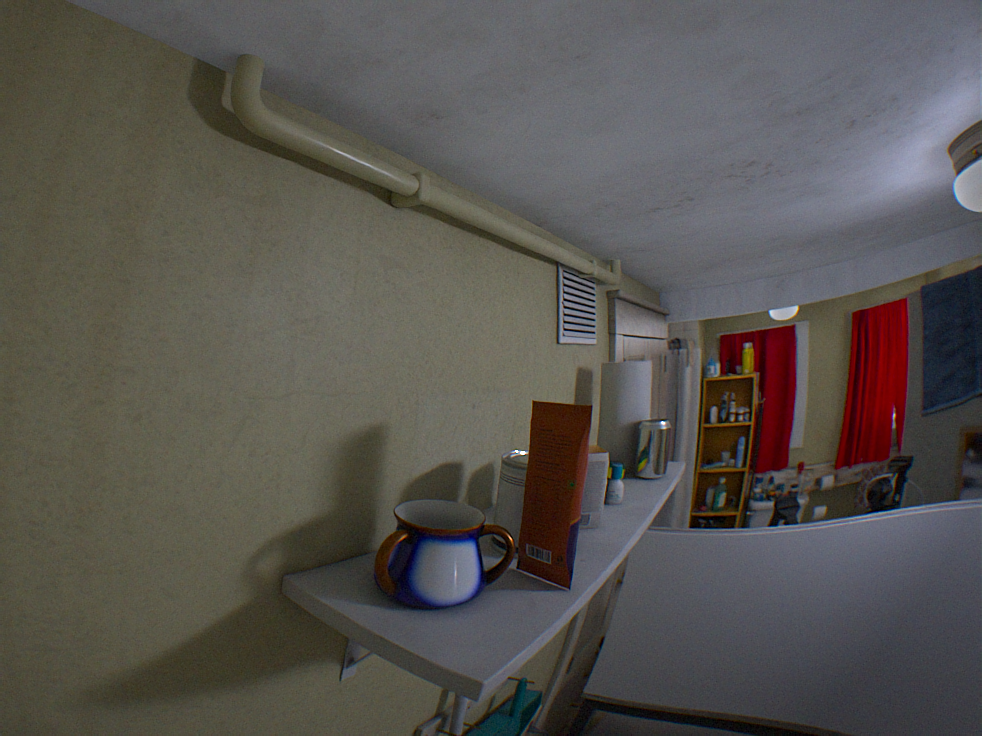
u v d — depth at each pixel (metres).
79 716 0.171
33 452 0.257
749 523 1.609
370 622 0.266
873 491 0.405
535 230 0.798
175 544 0.299
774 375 2.078
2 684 0.151
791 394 1.904
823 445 1.525
